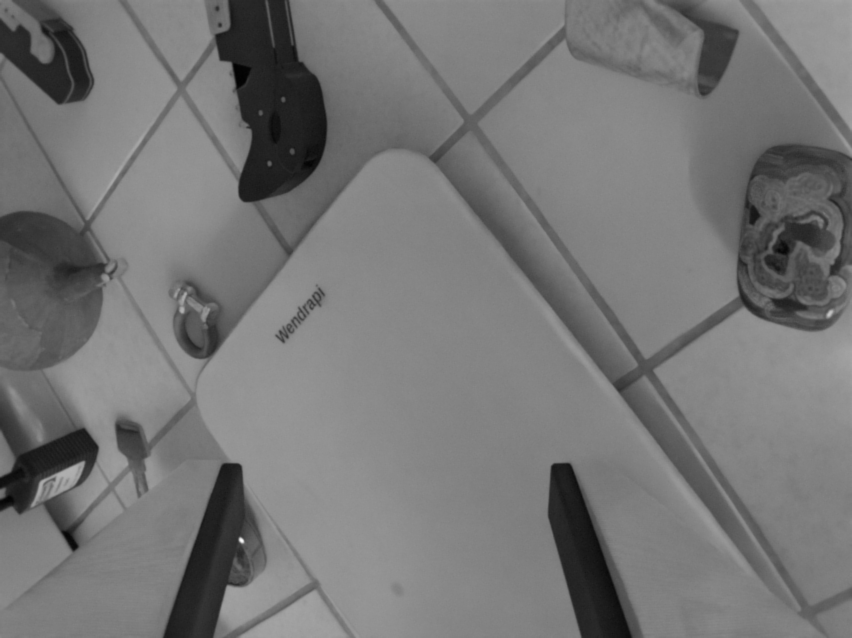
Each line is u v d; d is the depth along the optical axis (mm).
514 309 339
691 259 317
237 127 411
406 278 360
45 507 552
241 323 415
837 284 273
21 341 443
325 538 423
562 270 345
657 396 338
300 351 400
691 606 70
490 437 359
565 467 96
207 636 76
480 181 354
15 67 488
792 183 271
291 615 479
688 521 322
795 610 328
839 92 275
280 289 397
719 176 304
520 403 348
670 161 312
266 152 386
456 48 344
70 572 74
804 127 284
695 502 321
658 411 339
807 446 311
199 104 420
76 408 536
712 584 73
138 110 443
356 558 415
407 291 362
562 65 323
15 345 444
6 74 494
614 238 331
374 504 401
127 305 485
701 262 315
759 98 289
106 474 537
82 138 471
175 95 428
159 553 78
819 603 323
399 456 386
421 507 387
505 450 357
